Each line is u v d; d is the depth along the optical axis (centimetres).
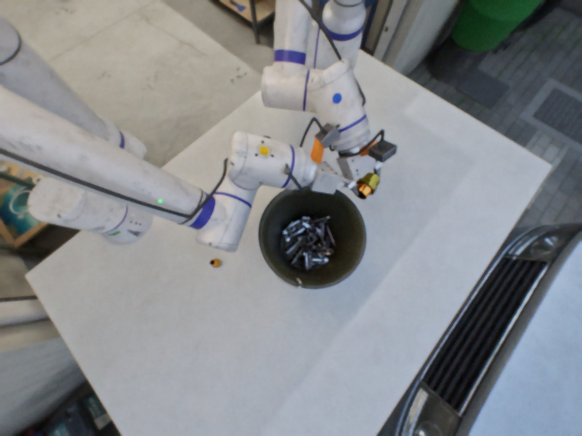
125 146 65.6
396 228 83.2
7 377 78.4
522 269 88.1
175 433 64.5
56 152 26.8
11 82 36.0
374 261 79.4
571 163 181.2
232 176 39.4
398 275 77.7
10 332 73.8
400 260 79.3
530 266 88.4
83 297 77.0
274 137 97.3
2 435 105.1
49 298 77.1
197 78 218.2
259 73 219.0
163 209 35.4
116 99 211.2
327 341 71.4
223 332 72.8
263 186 89.7
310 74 52.0
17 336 74.5
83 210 60.3
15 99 24.9
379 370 68.6
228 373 69.0
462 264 78.5
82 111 49.5
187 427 64.9
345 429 64.1
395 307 74.4
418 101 102.5
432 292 75.7
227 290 77.0
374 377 68.1
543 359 66.9
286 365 69.5
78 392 135.9
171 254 81.4
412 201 86.5
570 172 178.5
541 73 213.0
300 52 49.8
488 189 87.7
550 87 207.2
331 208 70.0
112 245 82.8
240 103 207.1
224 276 78.5
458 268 78.1
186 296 76.6
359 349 70.6
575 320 69.6
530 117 196.5
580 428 58.8
